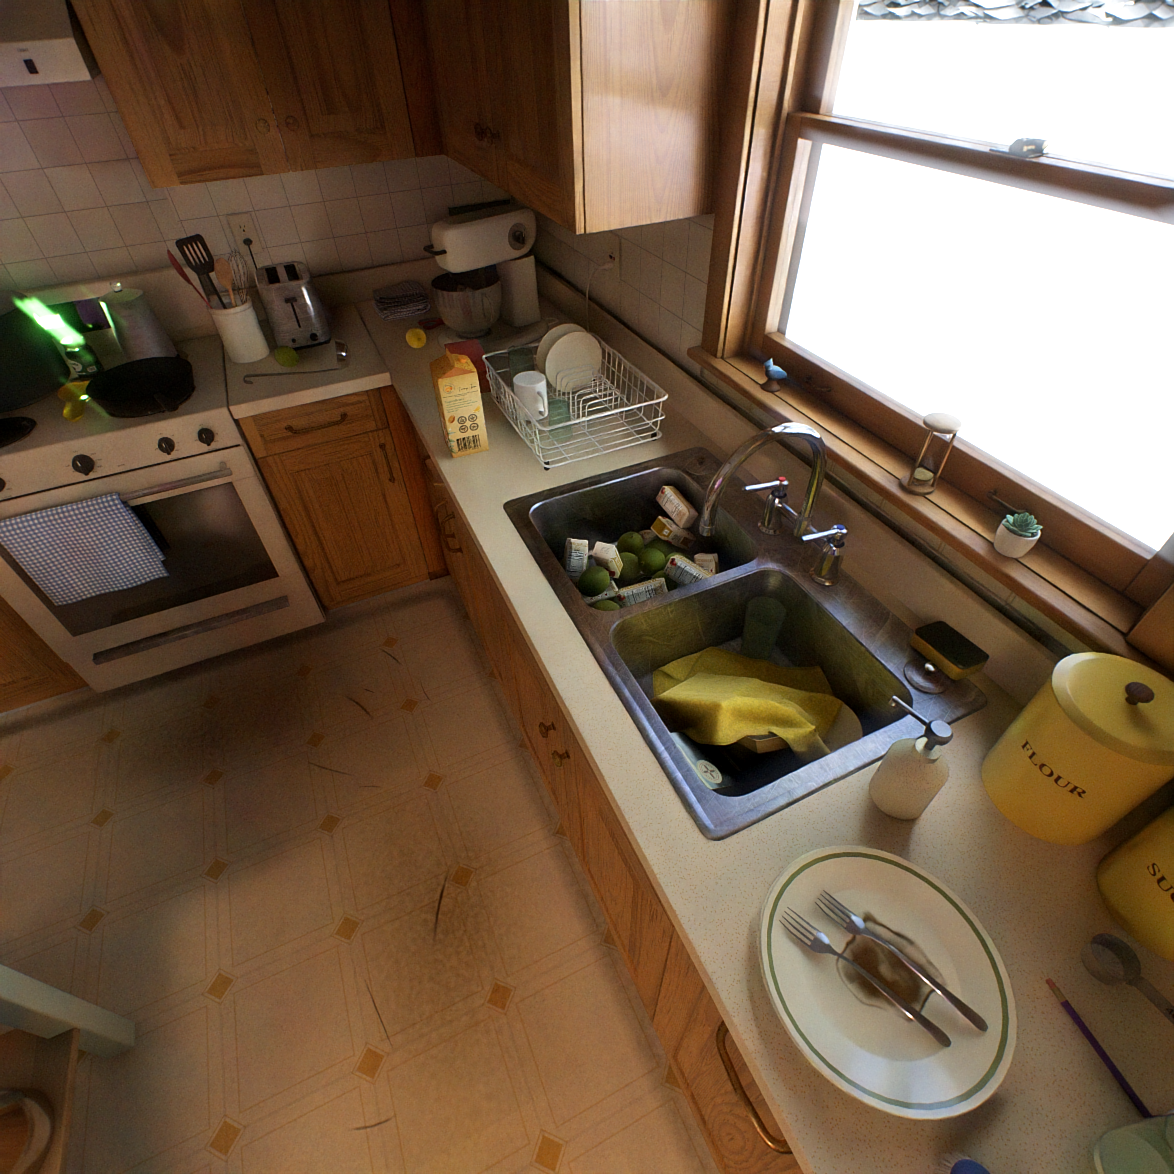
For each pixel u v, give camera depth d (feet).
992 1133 1.938
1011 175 2.680
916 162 3.048
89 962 5.039
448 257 5.569
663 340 5.310
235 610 6.863
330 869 5.535
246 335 6.046
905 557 3.467
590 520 4.666
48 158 5.583
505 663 5.559
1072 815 2.427
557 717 4.022
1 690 6.417
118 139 5.698
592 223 3.903
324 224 6.788
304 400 5.794
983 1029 2.068
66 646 6.290
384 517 7.086
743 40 3.462
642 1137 4.187
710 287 4.439
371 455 6.539
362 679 7.061
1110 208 2.399
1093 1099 1.989
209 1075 4.488
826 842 2.615
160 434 5.453
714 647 4.055
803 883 2.438
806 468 4.033
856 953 2.281
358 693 6.922
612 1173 4.061
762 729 3.221
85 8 4.481
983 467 3.229
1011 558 2.994
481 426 4.746
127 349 5.962
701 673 3.846
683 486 4.656
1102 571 2.846
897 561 3.530
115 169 5.815
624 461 4.738
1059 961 2.273
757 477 4.511
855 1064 2.025
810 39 3.484
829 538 3.616
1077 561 2.936
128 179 5.897
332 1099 4.373
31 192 5.673
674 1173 4.054
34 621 5.992
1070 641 2.871
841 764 2.863
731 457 3.141
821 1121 1.973
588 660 3.355
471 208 6.880
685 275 4.722
